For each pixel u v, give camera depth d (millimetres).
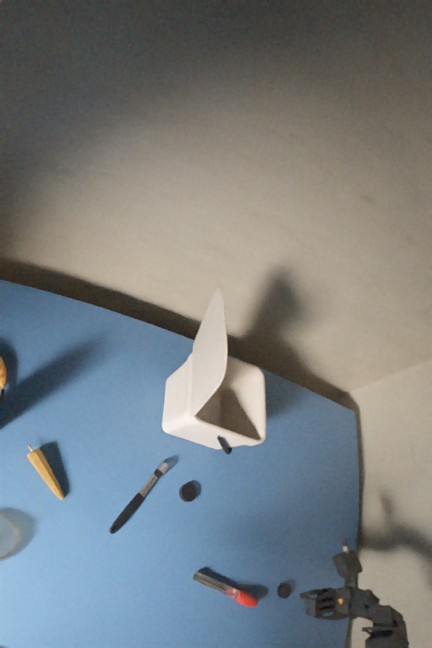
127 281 852
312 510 614
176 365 728
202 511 624
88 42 336
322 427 682
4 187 689
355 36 182
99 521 622
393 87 200
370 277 456
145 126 439
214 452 663
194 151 444
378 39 171
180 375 632
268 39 236
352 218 385
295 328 705
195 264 692
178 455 662
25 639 551
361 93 228
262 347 840
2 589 582
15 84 439
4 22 336
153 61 330
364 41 181
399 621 274
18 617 565
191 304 826
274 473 646
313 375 825
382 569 516
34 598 576
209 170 464
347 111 257
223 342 380
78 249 809
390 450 595
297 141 335
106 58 351
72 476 650
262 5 205
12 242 869
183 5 244
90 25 311
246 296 702
